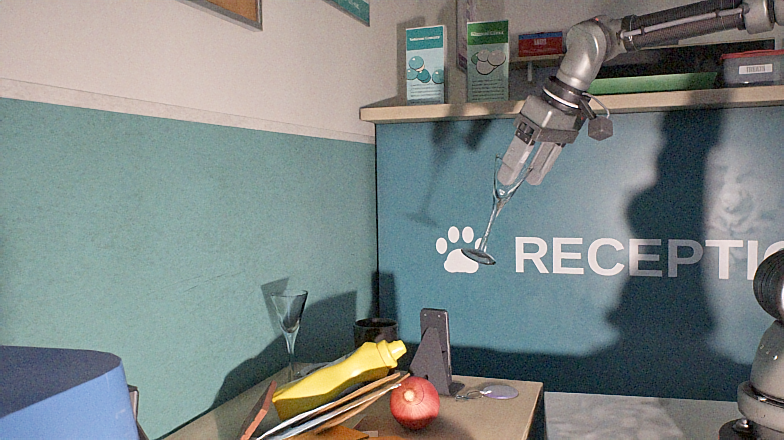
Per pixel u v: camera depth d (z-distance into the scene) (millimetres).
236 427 947
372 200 1718
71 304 777
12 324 703
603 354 1556
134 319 876
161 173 925
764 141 1425
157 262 918
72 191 777
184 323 976
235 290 1104
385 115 1573
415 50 1704
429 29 1686
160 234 924
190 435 921
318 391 894
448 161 1644
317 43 1401
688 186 1476
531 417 980
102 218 821
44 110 740
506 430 919
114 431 215
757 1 761
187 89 981
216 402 1055
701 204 1470
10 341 701
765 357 742
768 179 1427
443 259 1664
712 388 1487
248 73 1141
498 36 1636
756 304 1449
